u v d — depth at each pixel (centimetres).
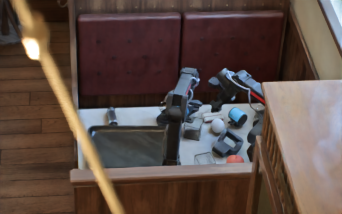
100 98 480.1
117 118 429.8
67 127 537.6
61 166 510.9
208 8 451.0
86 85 465.8
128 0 442.3
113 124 423.5
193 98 487.9
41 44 49.5
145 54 457.4
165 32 450.1
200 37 454.7
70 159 515.8
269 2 453.1
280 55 475.9
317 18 412.0
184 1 446.6
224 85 390.8
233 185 334.7
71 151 521.2
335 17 380.2
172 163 388.4
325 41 400.2
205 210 341.6
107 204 333.1
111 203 62.2
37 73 577.5
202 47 458.9
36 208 484.2
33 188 495.9
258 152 304.7
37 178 502.2
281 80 488.2
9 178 501.0
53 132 533.4
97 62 457.1
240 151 415.9
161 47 455.8
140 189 330.1
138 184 328.4
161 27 447.8
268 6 454.7
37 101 555.3
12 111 546.5
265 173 294.5
